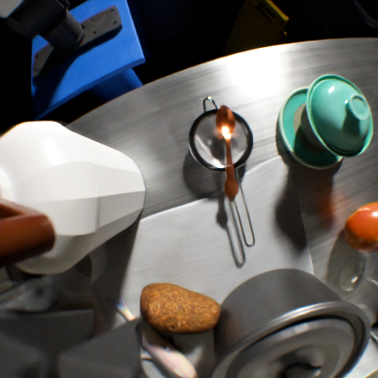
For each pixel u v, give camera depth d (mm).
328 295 145
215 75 229
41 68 248
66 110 1199
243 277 238
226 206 236
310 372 116
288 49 214
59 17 177
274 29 548
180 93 236
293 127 215
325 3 398
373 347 172
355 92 136
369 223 163
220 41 1052
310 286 166
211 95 232
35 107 263
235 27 710
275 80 220
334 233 221
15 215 59
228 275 240
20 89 1257
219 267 241
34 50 261
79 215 109
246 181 232
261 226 232
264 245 233
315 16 489
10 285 1177
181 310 189
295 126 214
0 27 1037
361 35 366
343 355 117
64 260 109
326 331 119
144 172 246
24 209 63
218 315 195
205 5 1042
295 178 225
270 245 232
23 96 1253
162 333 257
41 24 155
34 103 263
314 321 127
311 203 223
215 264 241
